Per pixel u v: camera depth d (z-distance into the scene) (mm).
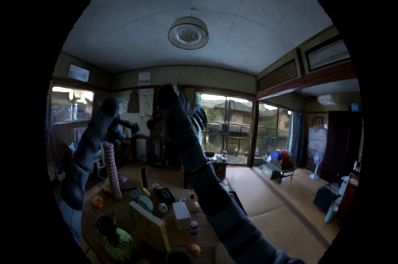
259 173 2494
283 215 980
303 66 924
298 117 2668
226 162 2245
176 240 284
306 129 2809
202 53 2009
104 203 299
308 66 821
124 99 2583
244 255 100
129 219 302
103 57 1325
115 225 148
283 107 2811
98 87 1825
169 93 224
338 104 1079
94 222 154
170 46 1717
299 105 2828
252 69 2353
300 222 699
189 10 869
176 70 2594
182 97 264
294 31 681
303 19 381
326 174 1294
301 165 2697
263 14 705
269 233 773
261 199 1476
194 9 831
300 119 2614
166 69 2576
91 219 158
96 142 160
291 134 2928
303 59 890
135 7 576
